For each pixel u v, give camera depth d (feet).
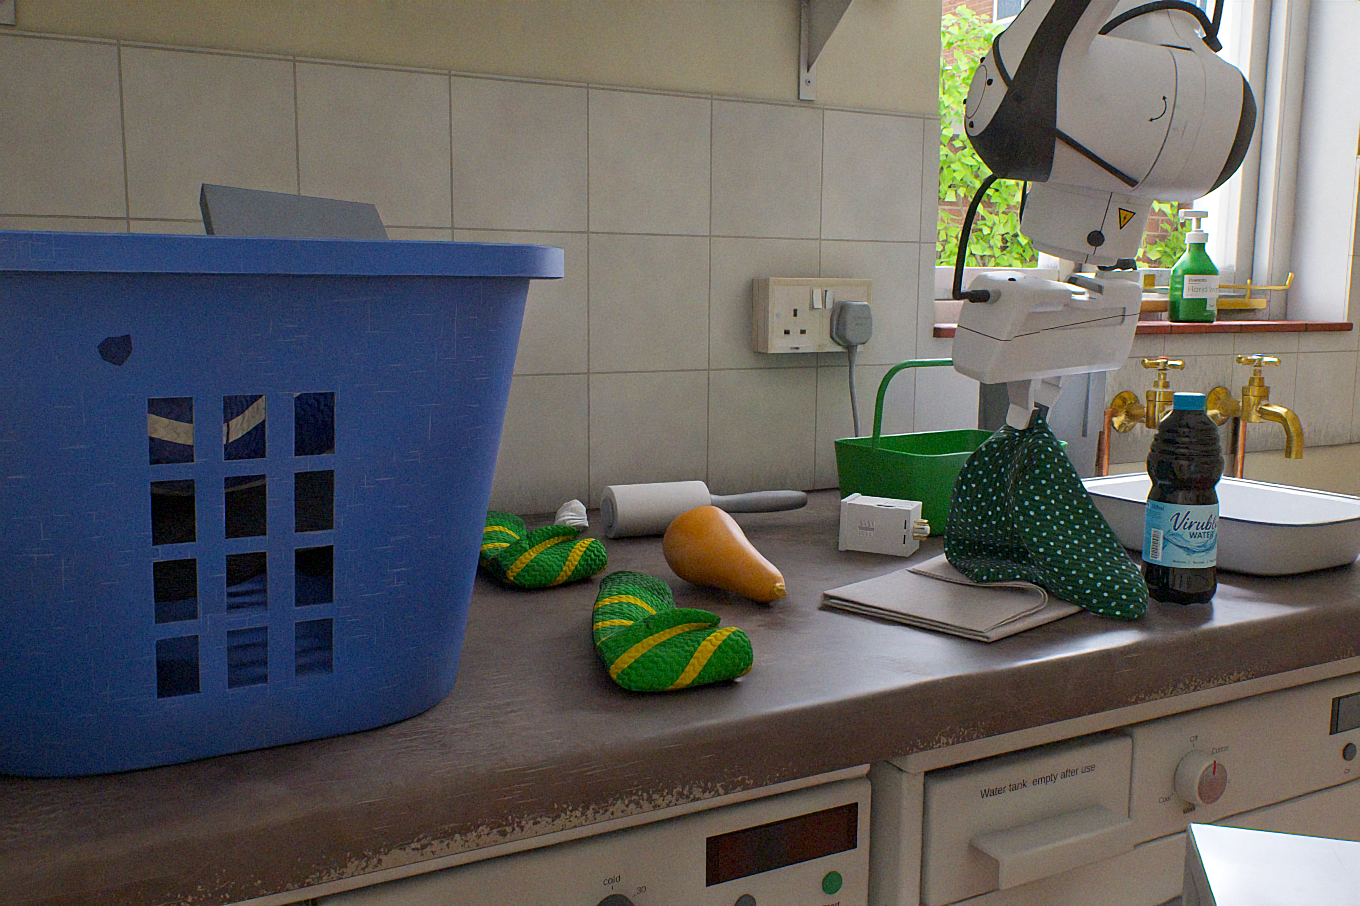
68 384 1.845
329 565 2.527
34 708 1.979
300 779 2.037
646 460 4.577
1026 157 2.572
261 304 1.950
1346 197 6.427
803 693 2.488
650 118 4.411
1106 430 5.648
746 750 2.346
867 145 4.874
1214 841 1.969
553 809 2.163
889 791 2.857
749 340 4.726
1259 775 3.392
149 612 1.995
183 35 3.671
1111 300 3.154
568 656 2.722
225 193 2.750
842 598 3.130
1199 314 5.938
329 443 2.160
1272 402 6.259
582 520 4.050
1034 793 2.977
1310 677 3.459
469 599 2.436
